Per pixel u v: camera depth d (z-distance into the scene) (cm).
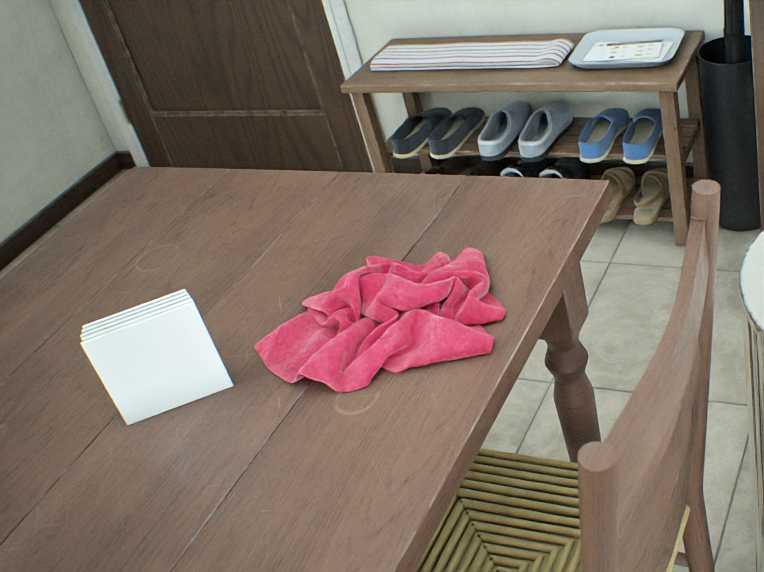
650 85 217.3
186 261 130.5
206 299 121.7
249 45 290.6
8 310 128.8
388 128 291.9
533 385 211.5
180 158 330.5
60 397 110.2
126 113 325.7
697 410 110.6
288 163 313.6
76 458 100.9
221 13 286.7
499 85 231.4
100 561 88.0
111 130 336.6
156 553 87.7
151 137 329.2
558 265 114.0
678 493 100.7
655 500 86.8
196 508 91.7
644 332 219.3
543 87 227.5
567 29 250.5
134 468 97.9
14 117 300.9
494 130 254.4
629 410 75.1
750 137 228.3
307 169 312.3
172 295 101.1
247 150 316.6
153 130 326.7
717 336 213.7
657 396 77.8
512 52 239.8
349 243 126.5
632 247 247.4
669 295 228.6
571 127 254.3
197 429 101.3
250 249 129.9
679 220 239.2
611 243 250.5
